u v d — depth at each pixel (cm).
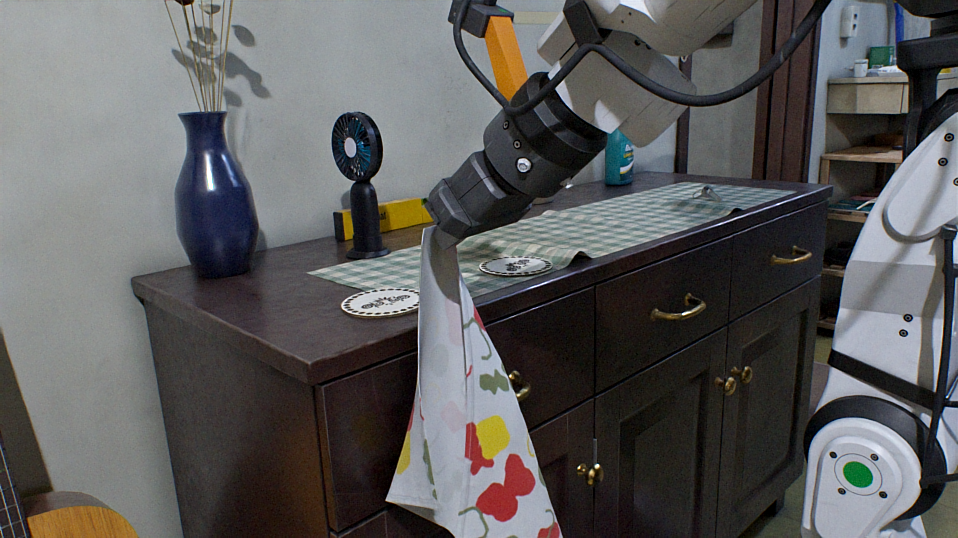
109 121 94.5
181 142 101.5
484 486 75.8
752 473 148.0
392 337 72.8
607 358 102.0
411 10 125.7
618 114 54.9
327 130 117.9
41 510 82.5
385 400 73.8
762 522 168.7
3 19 84.6
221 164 93.5
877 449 74.0
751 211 127.6
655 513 120.5
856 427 75.7
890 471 73.4
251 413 81.3
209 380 88.7
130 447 103.6
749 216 126.2
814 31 245.0
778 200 137.0
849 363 78.5
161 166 100.1
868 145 291.3
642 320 107.0
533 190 61.3
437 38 130.8
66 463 97.8
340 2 115.6
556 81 51.6
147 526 107.4
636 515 115.9
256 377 78.1
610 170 161.1
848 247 285.9
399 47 125.2
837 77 267.3
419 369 74.1
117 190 96.6
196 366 91.0
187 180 92.6
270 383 75.8
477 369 74.1
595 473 99.0
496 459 76.2
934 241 68.0
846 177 291.5
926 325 72.6
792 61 250.1
